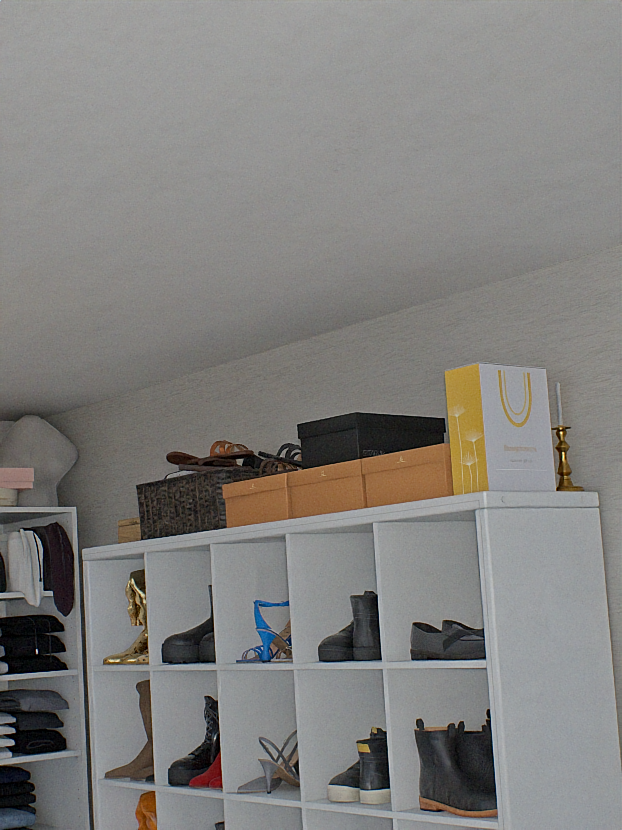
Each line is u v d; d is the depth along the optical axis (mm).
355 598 3556
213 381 4722
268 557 4080
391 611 3413
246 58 2114
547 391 3339
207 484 4045
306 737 3635
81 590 5362
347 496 3546
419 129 2481
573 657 3244
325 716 3683
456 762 3287
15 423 5401
